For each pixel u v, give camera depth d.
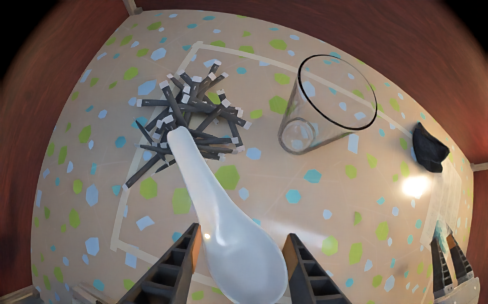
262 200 0.281
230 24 0.292
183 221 0.268
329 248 0.289
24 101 0.129
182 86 0.229
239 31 0.293
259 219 0.279
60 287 0.229
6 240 0.141
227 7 0.275
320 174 0.292
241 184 0.279
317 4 0.216
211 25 0.288
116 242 0.254
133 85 0.267
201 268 0.267
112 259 0.252
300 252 0.105
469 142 0.302
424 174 0.324
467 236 0.352
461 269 0.169
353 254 0.293
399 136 0.319
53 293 0.224
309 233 0.286
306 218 0.287
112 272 0.250
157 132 0.262
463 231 0.347
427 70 0.226
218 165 0.277
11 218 0.159
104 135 0.258
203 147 0.249
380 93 0.320
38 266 0.222
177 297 0.065
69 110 0.248
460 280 0.164
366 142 0.306
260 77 0.291
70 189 0.246
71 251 0.240
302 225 0.285
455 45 0.115
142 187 0.264
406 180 0.315
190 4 0.268
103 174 0.256
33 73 0.119
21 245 0.189
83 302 0.202
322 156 0.294
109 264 0.250
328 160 0.295
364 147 0.305
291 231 0.283
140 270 0.257
